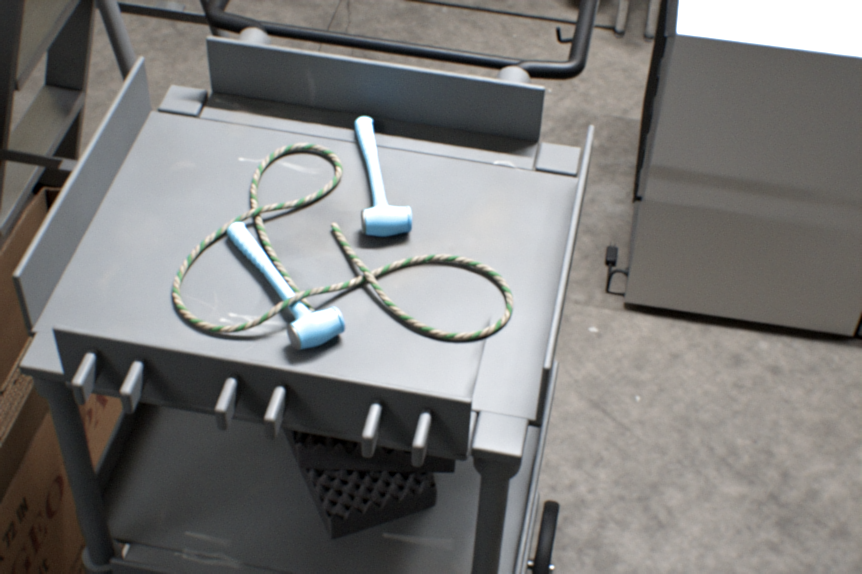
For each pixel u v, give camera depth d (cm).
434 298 135.9
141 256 138.6
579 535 224.5
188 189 145.7
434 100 151.3
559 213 144.9
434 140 152.4
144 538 155.7
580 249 270.4
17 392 169.1
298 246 140.3
